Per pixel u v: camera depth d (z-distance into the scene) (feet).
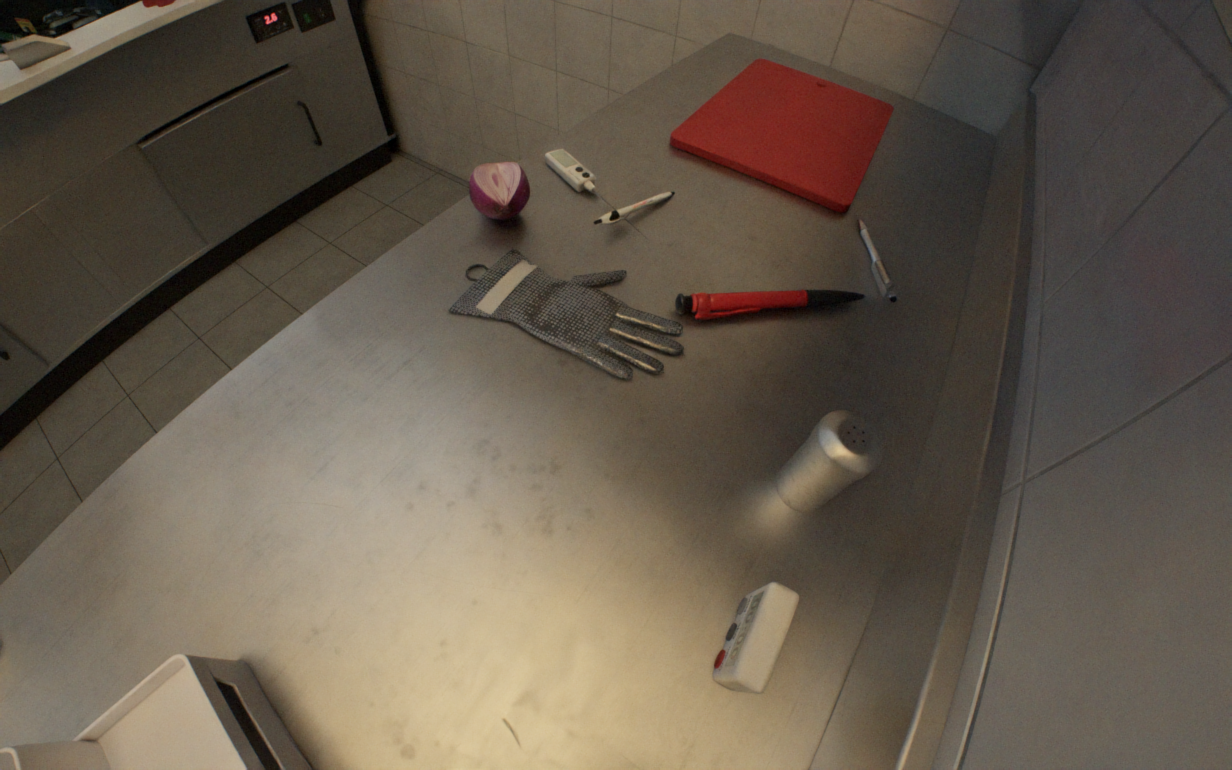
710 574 1.170
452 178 6.763
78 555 1.045
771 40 3.315
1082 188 1.281
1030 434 0.987
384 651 1.023
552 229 1.832
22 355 3.706
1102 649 0.522
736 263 1.795
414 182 6.671
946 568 0.922
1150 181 0.907
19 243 3.379
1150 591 0.496
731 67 2.804
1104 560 0.604
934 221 2.067
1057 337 1.067
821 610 1.135
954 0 2.502
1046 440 0.912
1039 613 0.677
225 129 4.514
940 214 2.104
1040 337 1.158
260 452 1.257
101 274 4.197
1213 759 0.320
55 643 0.921
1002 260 1.557
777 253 1.845
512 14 4.342
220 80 4.293
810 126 2.355
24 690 0.851
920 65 2.882
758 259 1.817
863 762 0.785
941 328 1.692
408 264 1.684
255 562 1.099
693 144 2.158
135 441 4.228
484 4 4.416
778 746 0.969
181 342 4.914
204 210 4.761
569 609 1.105
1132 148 1.047
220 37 4.056
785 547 1.218
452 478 1.262
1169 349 0.663
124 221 4.170
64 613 0.963
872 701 0.886
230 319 5.131
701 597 1.138
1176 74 0.921
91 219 3.876
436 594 1.100
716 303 1.599
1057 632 0.618
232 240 5.468
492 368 1.462
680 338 1.575
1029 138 1.998
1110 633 0.524
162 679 0.789
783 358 1.559
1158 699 0.405
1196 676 0.377
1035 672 0.614
